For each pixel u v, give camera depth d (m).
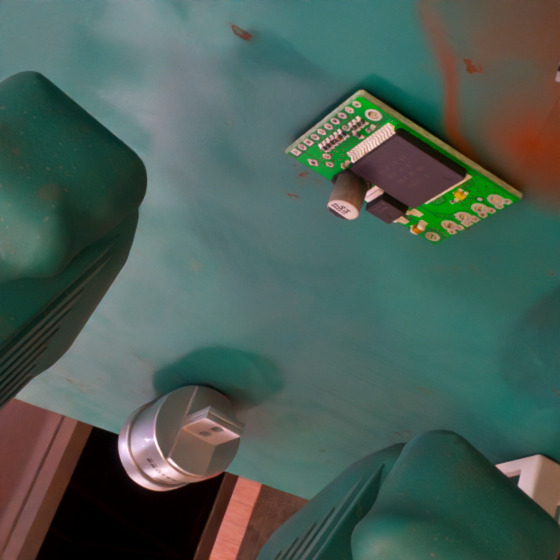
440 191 0.220
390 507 0.144
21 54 0.235
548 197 0.219
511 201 0.219
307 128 0.225
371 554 0.141
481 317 0.267
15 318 0.139
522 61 0.190
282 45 0.206
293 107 0.221
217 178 0.252
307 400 0.342
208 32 0.210
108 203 0.149
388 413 0.331
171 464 0.344
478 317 0.267
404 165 0.216
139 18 0.213
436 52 0.195
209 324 0.318
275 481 0.415
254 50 0.210
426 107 0.208
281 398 0.347
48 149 0.146
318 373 0.322
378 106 0.208
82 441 2.167
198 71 0.221
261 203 0.255
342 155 0.224
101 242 0.152
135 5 0.210
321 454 0.376
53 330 0.158
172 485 0.366
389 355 0.299
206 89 0.225
